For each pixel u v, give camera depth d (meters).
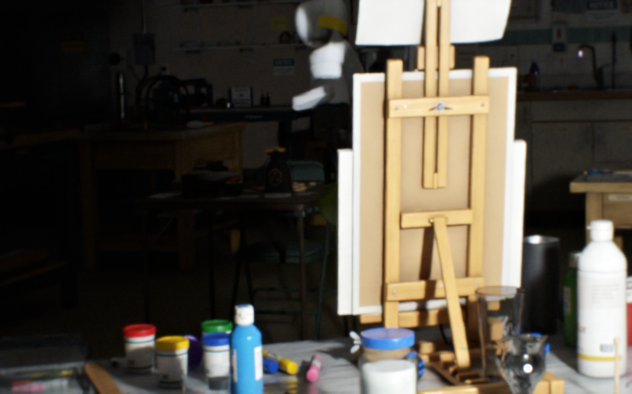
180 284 7.860
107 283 7.983
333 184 2.431
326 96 2.425
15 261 6.749
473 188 2.376
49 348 6.253
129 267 8.556
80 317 6.971
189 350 2.416
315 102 2.448
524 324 2.636
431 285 2.390
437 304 2.435
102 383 2.330
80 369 2.471
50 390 2.323
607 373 2.267
